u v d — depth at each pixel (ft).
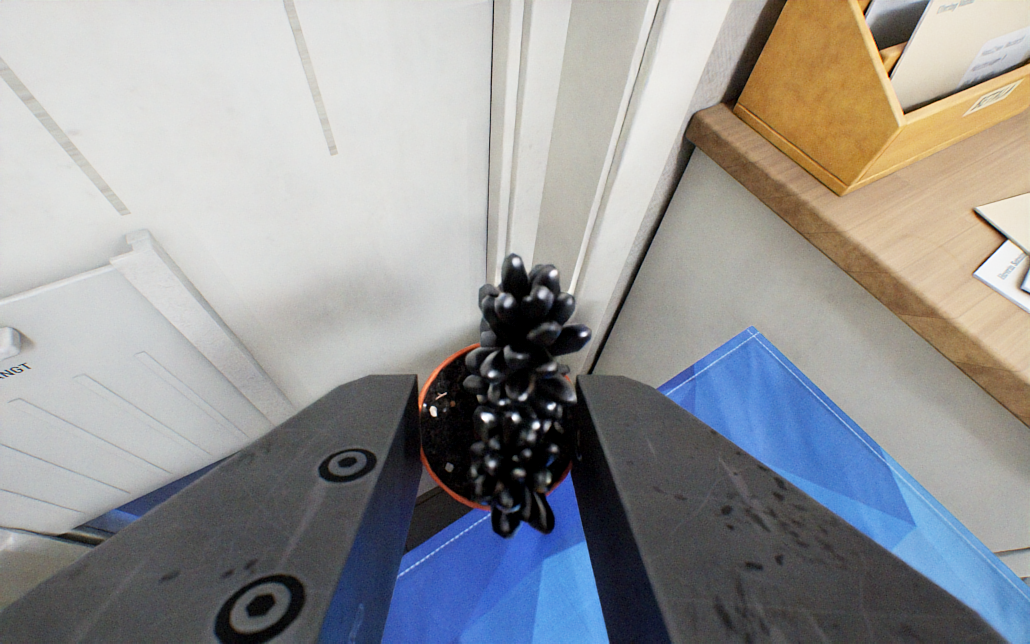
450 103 1.317
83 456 1.529
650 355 2.061
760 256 1.355
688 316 1.736
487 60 1.276
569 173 1.443
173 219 1.155
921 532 0.849
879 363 1.177
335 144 1.228
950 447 1.110
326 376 2.016
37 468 1.463
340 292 1.665
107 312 1.186
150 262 1.124
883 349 1.154
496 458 0.253
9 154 0.896
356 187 1.365
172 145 1.030
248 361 1.569
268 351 1.702
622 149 1.225
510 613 0.737
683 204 1.532
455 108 1.338
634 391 0.313
